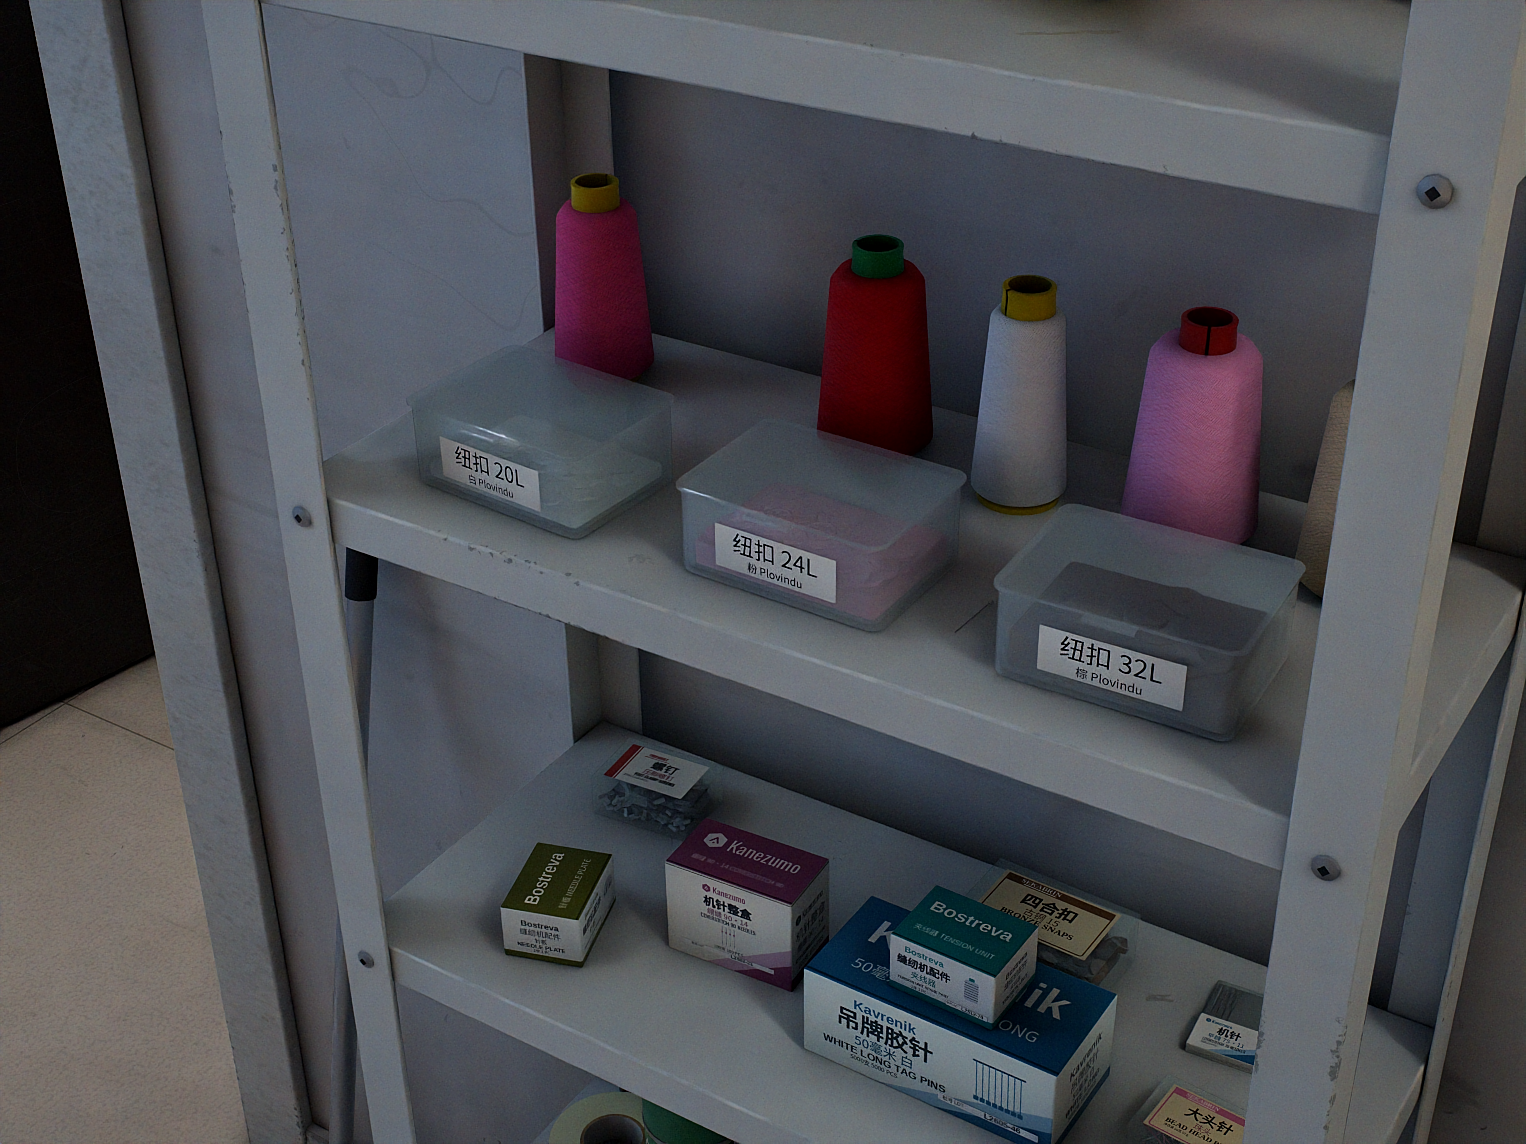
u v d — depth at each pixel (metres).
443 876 1.266
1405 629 0.751
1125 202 1.043
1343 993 0.840
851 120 1.109
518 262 1.287
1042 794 1.248
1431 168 0.671
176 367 1.506
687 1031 1.148
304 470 1.052
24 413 2.483
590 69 1.168
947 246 1.112
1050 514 1.034
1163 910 1.237
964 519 1.030
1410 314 0.697
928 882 1.256
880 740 1.301
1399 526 0.734
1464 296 0.684
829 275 1.162
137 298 1.482
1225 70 0.740
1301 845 0.819
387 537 1.047
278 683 1.626
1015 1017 1.072
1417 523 0.730
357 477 1.076
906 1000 1.084
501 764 1.519
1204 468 0.964
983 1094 1.071
